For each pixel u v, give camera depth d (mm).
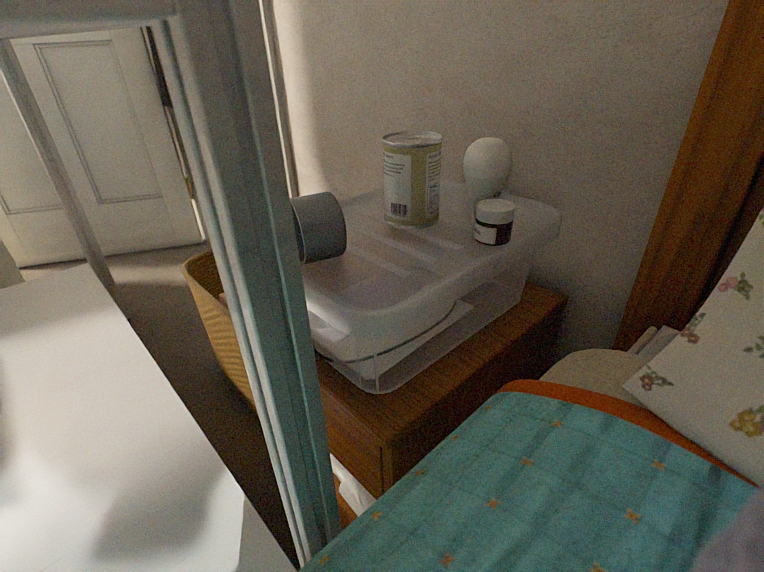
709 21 443
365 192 982
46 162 1133
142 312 1499
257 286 271
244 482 917
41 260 1825
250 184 252
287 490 417
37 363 921
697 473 262
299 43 951
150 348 1324
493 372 577
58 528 607
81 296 1154
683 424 281
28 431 761
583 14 524
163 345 1334
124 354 935
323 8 853
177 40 199
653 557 222
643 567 218
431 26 687
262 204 260
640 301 533
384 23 755
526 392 363
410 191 536
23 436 752
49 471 688
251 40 213
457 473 296
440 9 664
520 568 222
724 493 251
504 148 498
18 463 704
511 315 619
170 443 727
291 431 347
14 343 985
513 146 662
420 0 684
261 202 260
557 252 676
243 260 257
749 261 294
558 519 244
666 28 471
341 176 1027
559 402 336
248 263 261
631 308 545
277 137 242
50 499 646
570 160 605
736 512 241
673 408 286
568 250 661
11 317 1079
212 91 210
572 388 349
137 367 897
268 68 224
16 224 1730
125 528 604
